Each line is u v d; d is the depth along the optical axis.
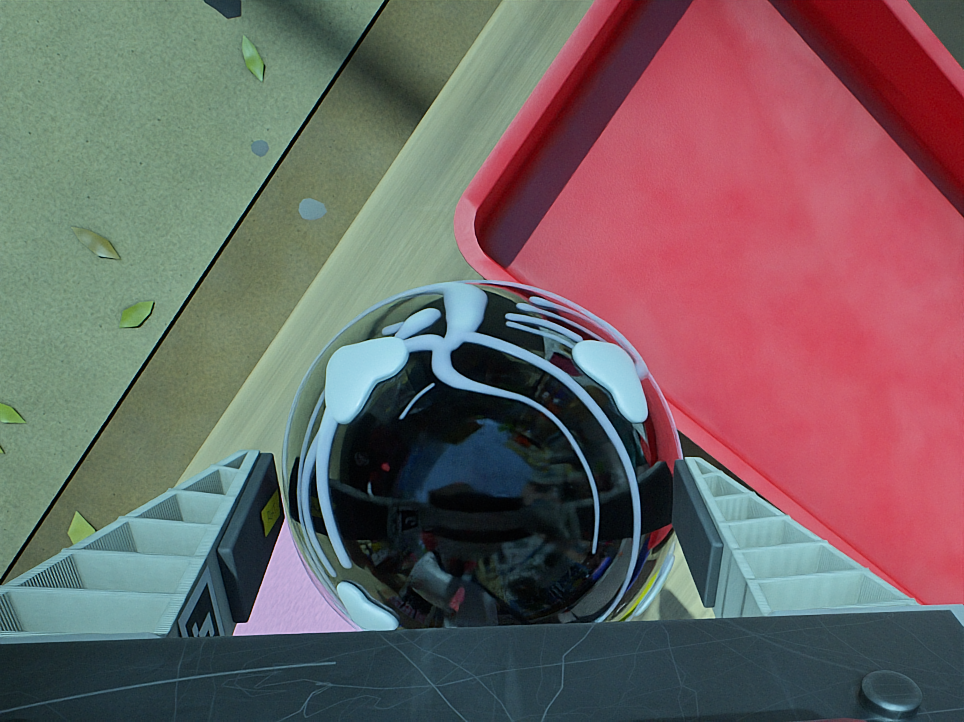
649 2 0.337
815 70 0.363
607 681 0.079
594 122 0.344
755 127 0.362
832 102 0.369
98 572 0.110
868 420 0.416
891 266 0.398
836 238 0.386
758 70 0.356
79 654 0.073
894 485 0.431
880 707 0.079
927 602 0.456
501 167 0.297
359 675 0.075
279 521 0.143
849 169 0.379
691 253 0.369
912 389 0.419
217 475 0.133
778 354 0.394
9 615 0.101
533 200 0.345
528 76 0.335
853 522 0.430
